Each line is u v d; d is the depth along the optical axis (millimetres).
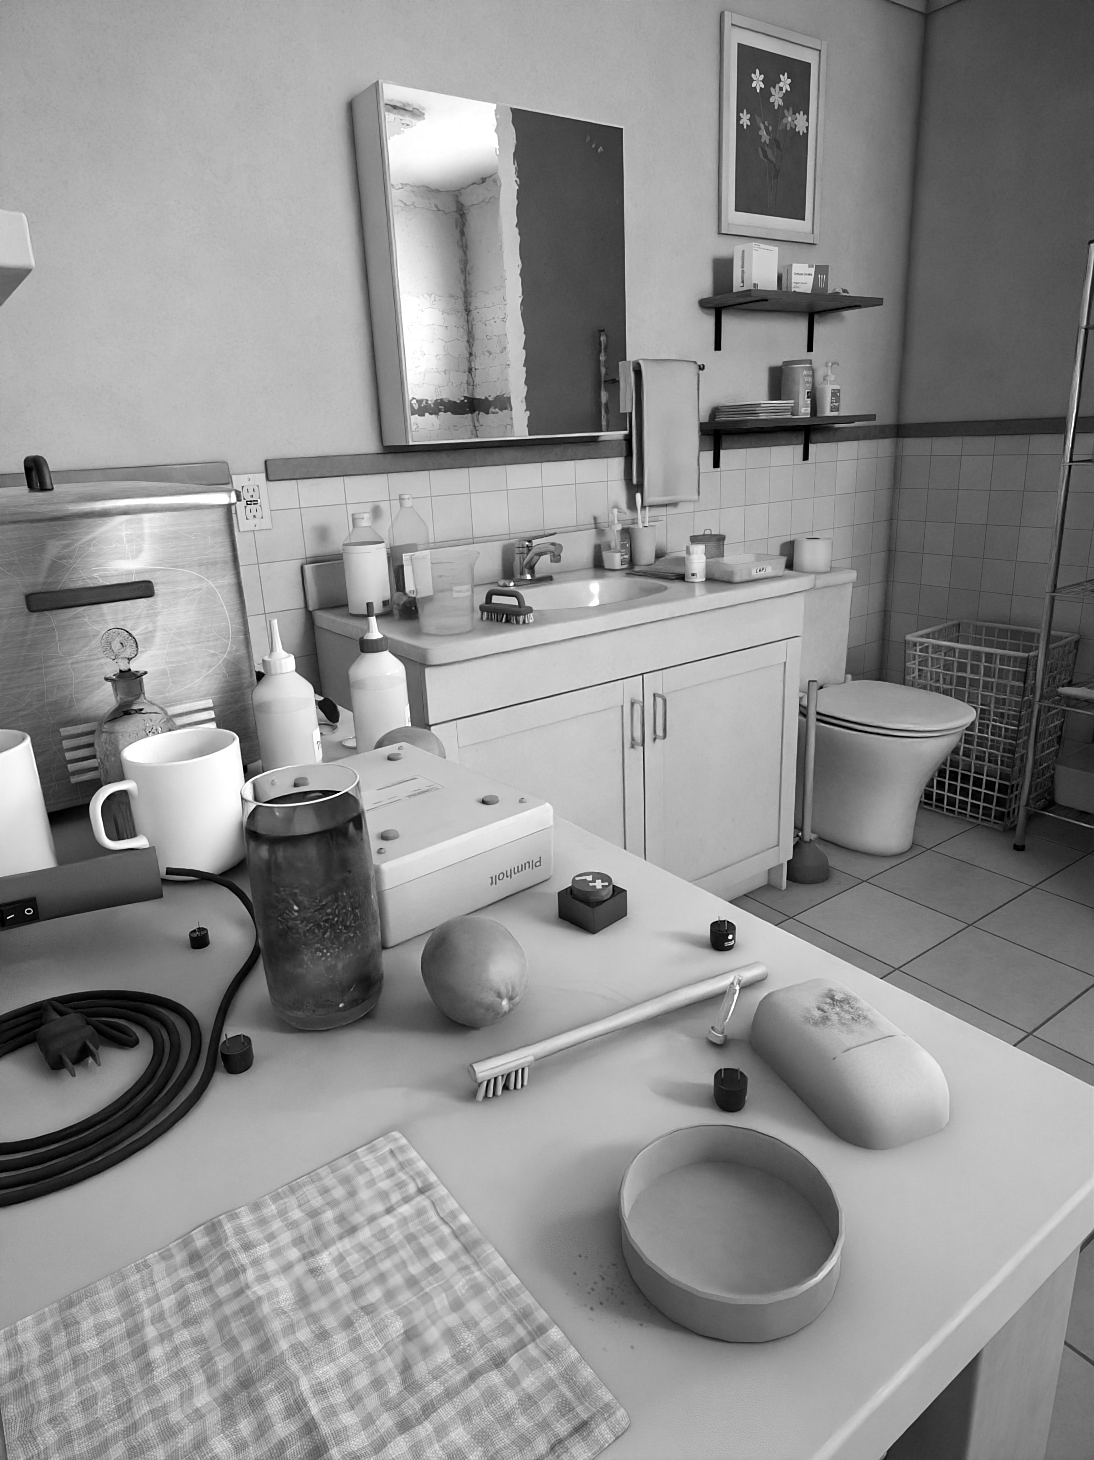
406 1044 493
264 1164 415
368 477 2051
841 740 2536
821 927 2281
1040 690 2484
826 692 2688
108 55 1601
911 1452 426
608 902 595
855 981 529
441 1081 463
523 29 2033
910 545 3176
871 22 2641
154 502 782
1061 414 2692
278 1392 312
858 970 540
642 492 2527
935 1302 336
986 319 2808
